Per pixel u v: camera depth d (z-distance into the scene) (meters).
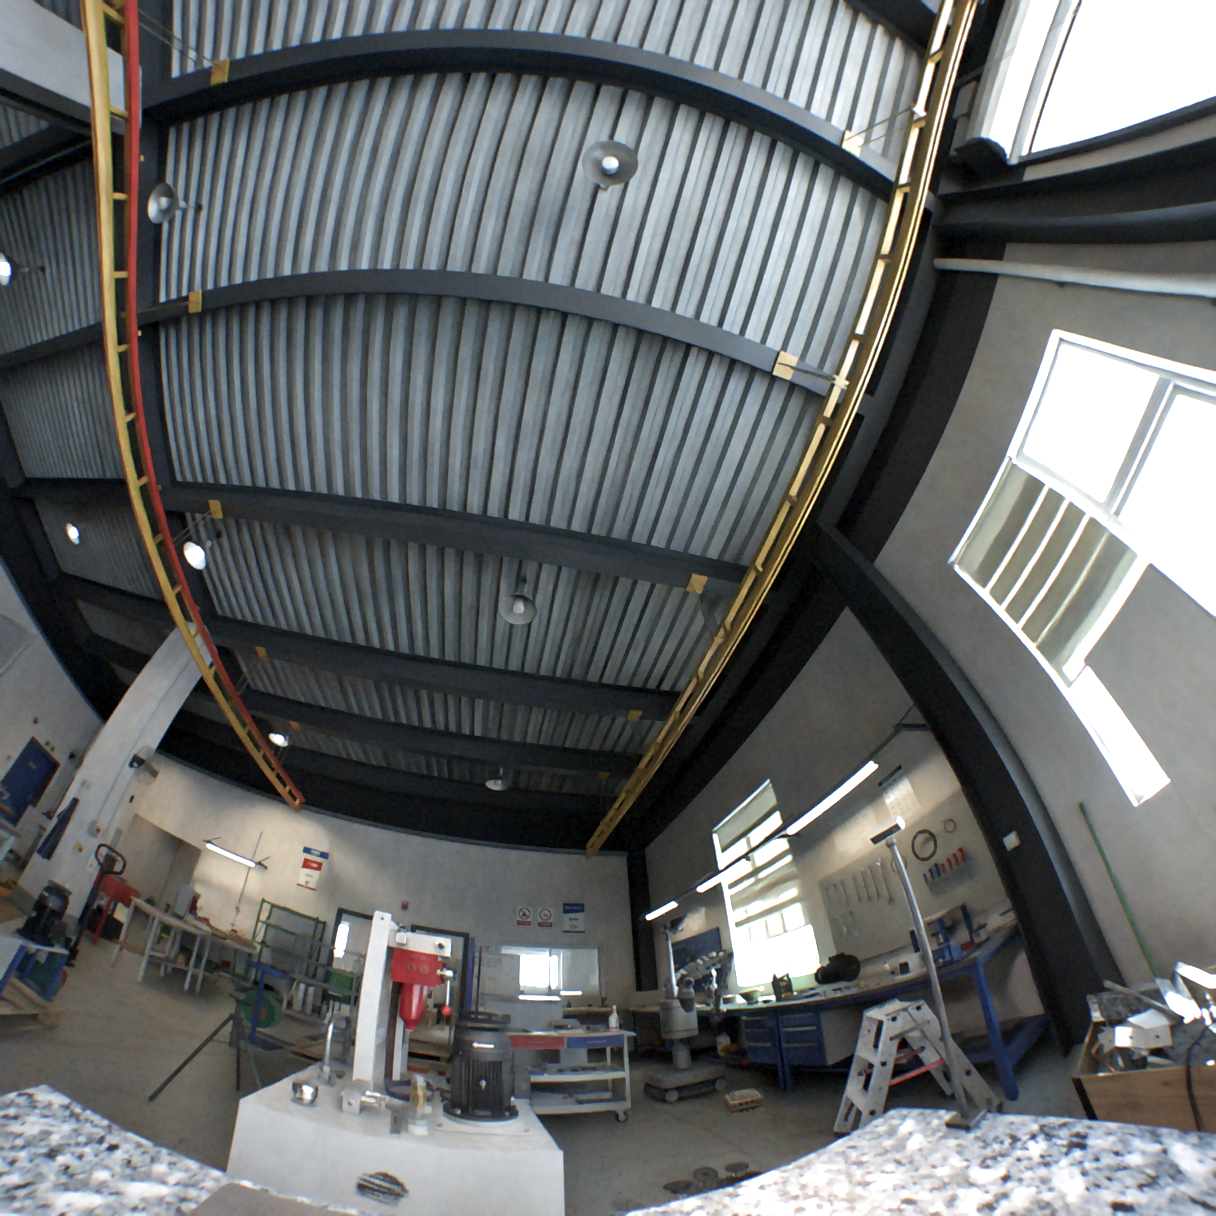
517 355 3.227
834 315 2.938
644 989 5.264
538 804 7.916
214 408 3.103
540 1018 3.166
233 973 3.291
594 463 3.945
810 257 2.598
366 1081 0.590
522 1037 1.903
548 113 1.759
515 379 3.393
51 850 1.280
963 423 2.226
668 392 3.528
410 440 3.641
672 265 2.757
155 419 2.842
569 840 7.710
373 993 0.880
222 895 4.493
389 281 2.351
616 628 5.371
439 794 7.526
